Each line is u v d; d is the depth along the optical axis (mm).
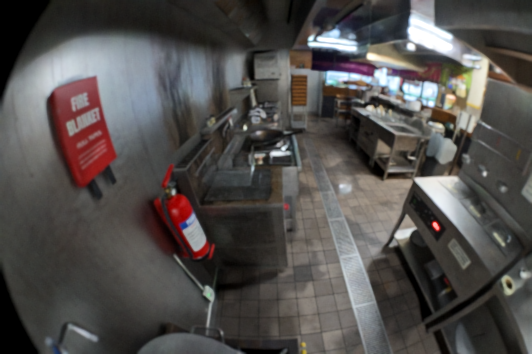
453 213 925
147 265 537
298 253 1632
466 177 1210
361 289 1317
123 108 422
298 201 2265
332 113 5861
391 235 1612
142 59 452
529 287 360
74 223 223
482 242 704
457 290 740
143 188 580
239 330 1007
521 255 606
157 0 365
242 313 1124
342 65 4298
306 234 1829
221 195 1036
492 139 909
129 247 454
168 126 760
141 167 567
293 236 1802
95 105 263
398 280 1355
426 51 1816
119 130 420
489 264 577
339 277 1423
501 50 552
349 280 1395
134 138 512
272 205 998
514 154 716
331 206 2198
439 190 1138
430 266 1211
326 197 2342
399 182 2689
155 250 614
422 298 1173
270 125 2210
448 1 457
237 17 1163
